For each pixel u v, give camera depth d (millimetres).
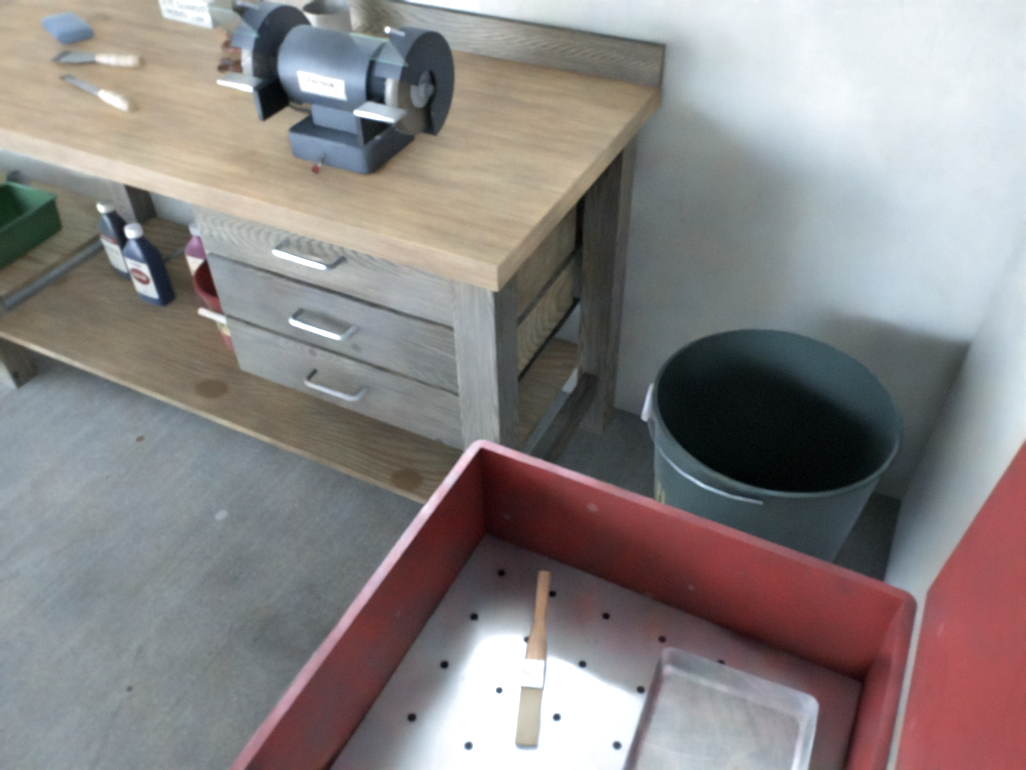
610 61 1707
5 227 2427
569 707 944
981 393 1411
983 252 1628
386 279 1454
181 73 1783
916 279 1721
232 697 1730
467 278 1292
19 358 2390
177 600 1900
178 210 2676
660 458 1577
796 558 891
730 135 1713
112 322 2279
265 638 1827
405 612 959
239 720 1694
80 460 2215
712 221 1850
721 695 951
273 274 1593
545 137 1549
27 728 1688
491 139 1547
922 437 1943
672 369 1650
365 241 1344
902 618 838
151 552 1997
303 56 1396
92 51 1877
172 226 2626
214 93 1708
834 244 1755
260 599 1899
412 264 1327
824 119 1611
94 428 2300
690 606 1021
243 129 1589
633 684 963
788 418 1789
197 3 1942
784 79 1599
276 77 1443
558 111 1627
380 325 1535
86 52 1837
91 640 1829
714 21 1593
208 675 1766
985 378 1421
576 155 1498
